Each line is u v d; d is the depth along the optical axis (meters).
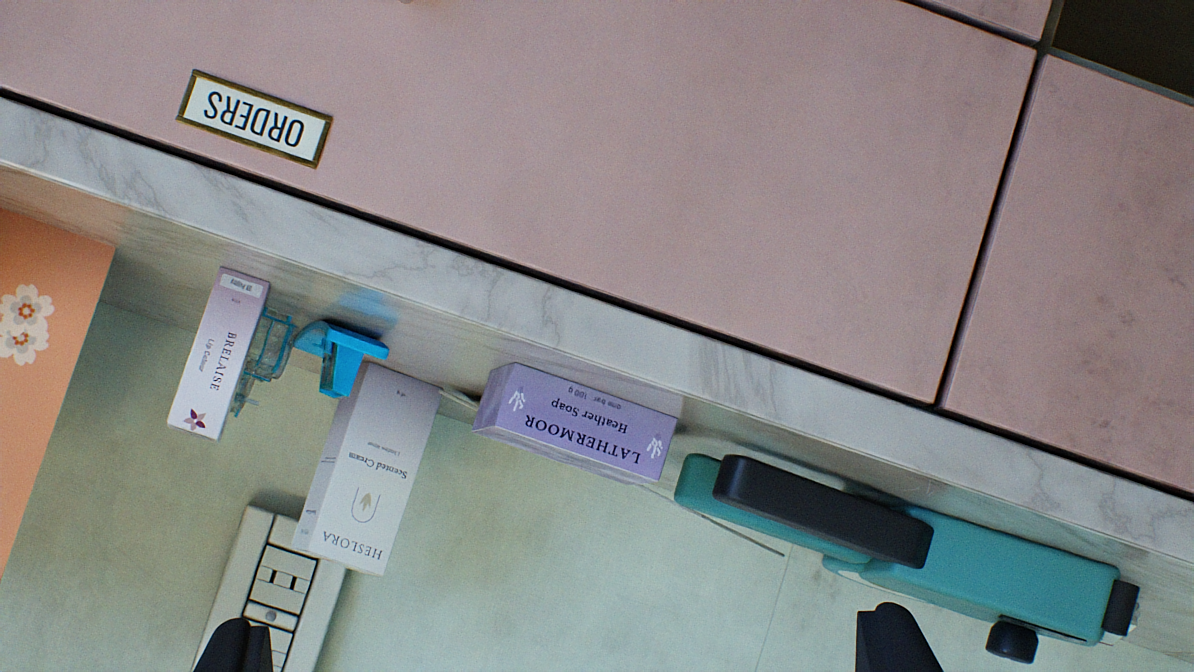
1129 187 1.295
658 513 1.663
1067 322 1.282
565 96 1.250
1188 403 1.288
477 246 1.235
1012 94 1.290
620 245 1.247
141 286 1.476
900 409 1.259
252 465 1.621
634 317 1.241
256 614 1.589
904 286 1.269
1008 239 1.281
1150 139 1.300
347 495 1.480
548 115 1.248
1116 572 1.363
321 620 1.596
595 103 1.252
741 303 1.254
